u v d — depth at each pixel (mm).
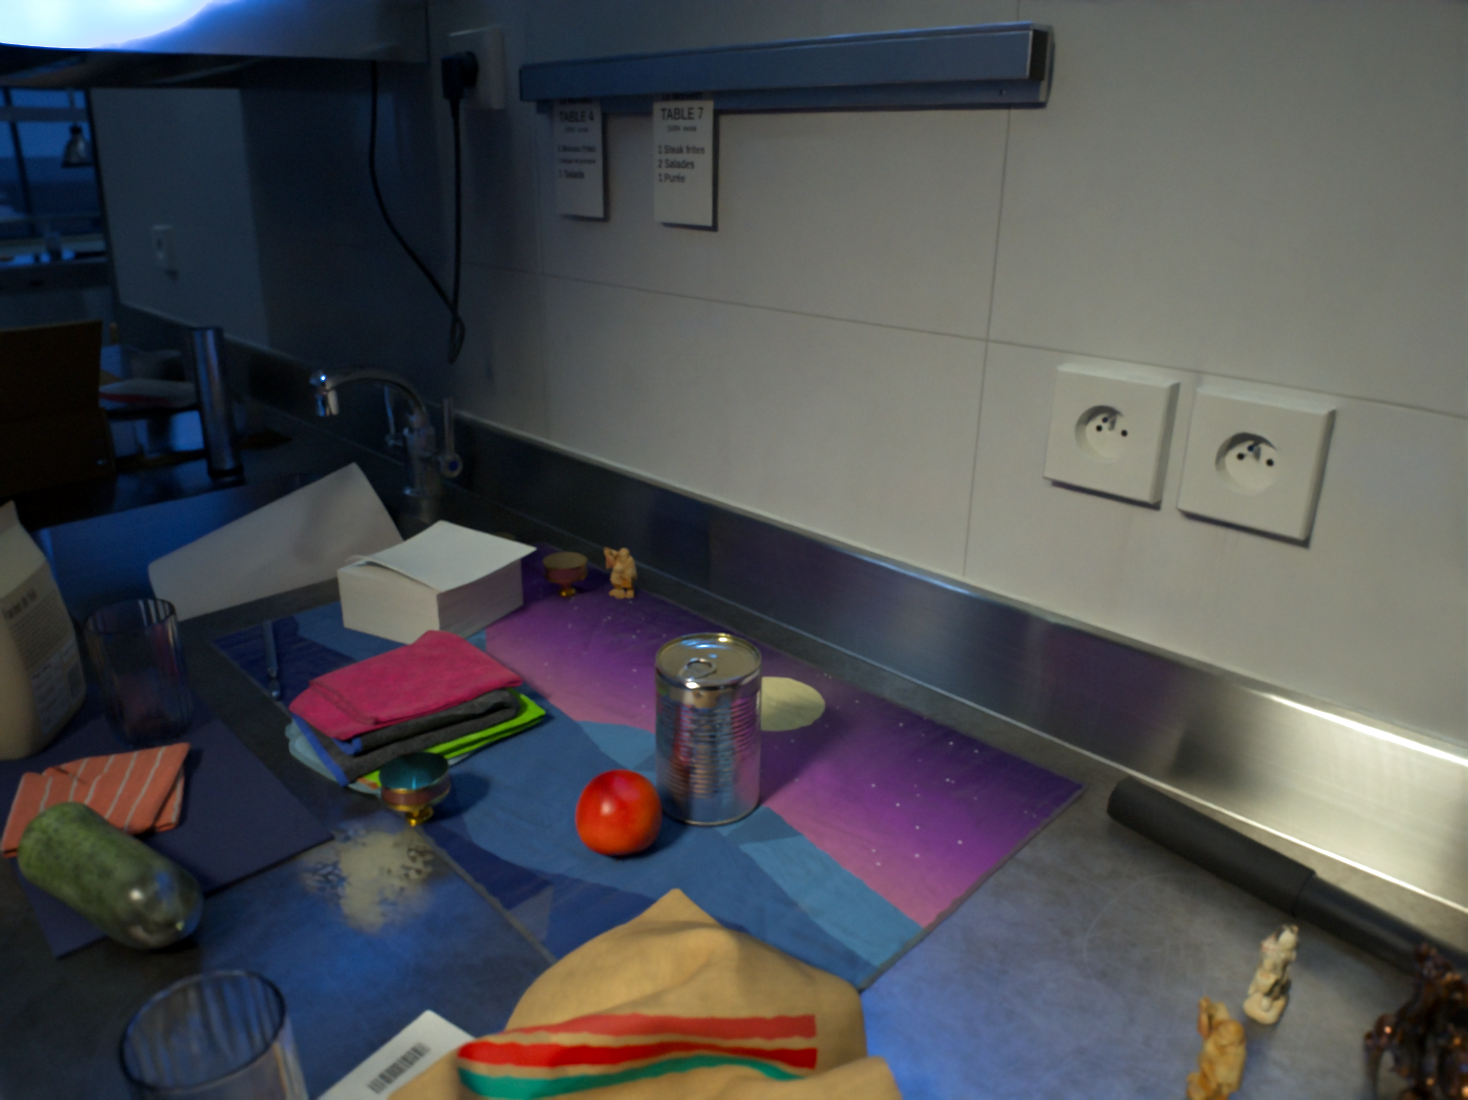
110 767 716
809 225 882
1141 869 659
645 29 965
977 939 598
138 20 996
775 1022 483
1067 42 688
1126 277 699
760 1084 467
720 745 671
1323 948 587
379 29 1179
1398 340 590
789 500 977
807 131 860
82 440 1388
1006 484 804
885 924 608
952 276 795
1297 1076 500
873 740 800
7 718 723
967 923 611
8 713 722
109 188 2293
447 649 860
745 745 682
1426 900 624
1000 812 715
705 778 678
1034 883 646
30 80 1436
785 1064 485
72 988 538
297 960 569
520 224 1179
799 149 871
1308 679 675
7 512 771
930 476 854
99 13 970
